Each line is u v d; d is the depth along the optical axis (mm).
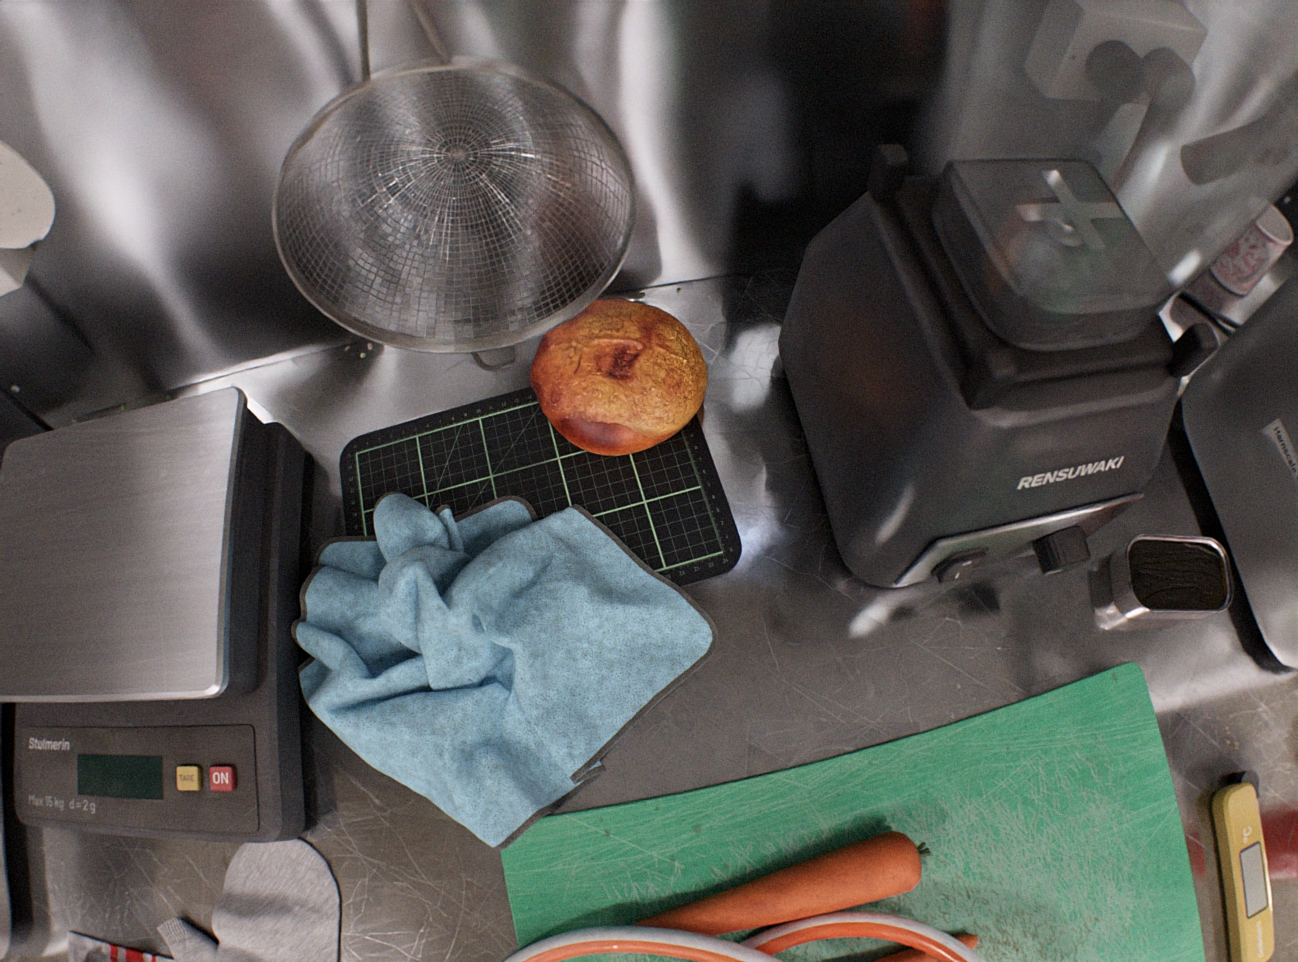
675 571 475
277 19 294
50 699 349
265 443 467
